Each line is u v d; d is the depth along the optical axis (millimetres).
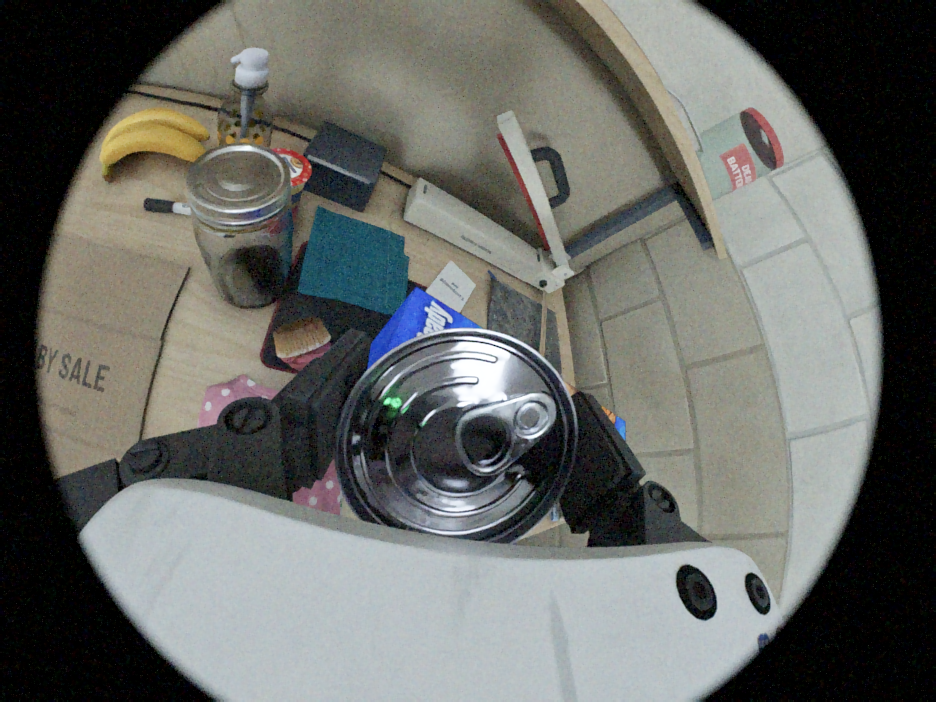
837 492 185
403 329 169
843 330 233
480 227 520
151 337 200
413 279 452
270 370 284
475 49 297
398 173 503
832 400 243
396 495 73
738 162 248
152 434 185
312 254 342
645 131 393
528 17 238
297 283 326
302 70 300
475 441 77
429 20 250
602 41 176
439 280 483
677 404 533
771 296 381
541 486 81
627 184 526
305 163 262
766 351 384
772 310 378
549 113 398
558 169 387
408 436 73
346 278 368
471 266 555
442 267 502
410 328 172
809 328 303
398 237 455
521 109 397
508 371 78
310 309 330
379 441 72
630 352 662
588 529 65
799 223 313
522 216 659
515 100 381
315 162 319
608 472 64
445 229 499
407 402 73
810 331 301
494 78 345
